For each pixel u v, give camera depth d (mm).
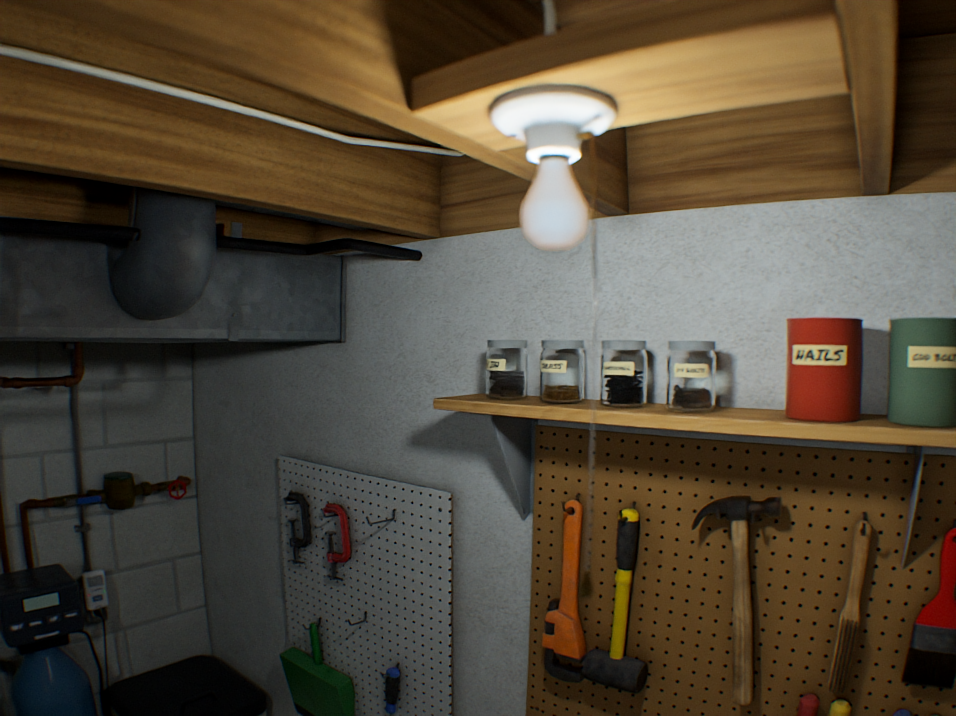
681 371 784
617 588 907
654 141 913
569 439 998
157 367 1760
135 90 682
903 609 667
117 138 670
